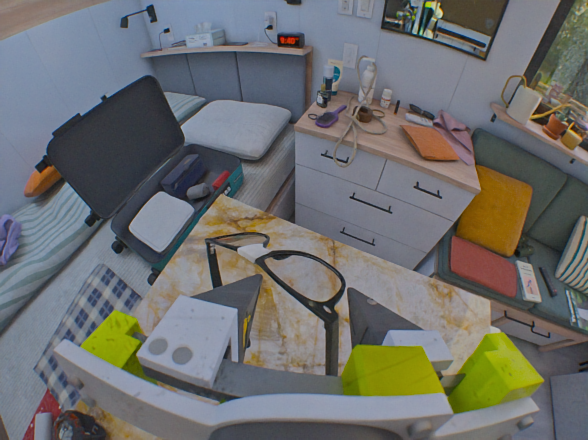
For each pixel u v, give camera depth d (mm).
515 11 432
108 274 648
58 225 688
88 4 755
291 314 340
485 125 781
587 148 531
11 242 522
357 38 820
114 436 202
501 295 725
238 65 1121
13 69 563
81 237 716
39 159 843
